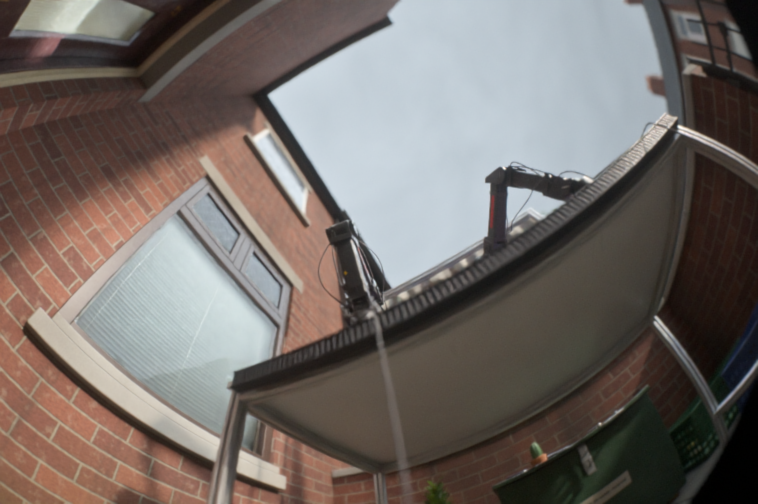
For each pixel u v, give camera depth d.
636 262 0.424
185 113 2.086
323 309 2.755
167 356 1.108
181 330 1.272
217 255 1.689
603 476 0.324
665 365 0.558
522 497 0.490
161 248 1.430
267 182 3.133
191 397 1.080
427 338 0.444
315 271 3.114
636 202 0.354
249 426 1.269
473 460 1.025
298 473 1.154
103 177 1.066
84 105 0.994
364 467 0.768
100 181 1.040
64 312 0.676
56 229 0.750
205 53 1.523
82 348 0.632
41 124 0.788
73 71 0.857
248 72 2.782
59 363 0.556
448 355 0.517
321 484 1.227
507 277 0.413
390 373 0.538
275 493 0.943
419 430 0.688
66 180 0.860
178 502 0.581
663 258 0.419
